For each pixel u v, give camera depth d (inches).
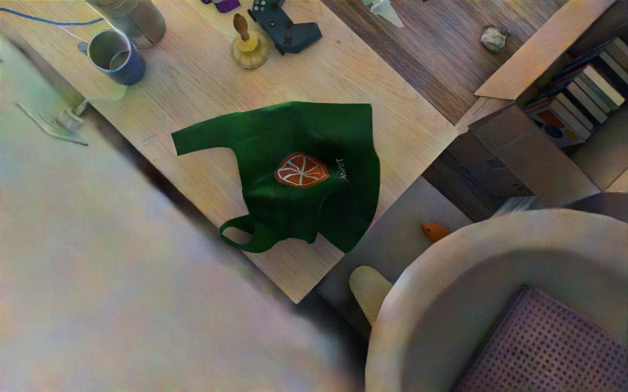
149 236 23.48
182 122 33.44
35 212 15.76
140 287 17.60
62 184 19.81
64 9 33.75
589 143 49.01
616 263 14.89
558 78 49.21
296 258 33.07
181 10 33.77
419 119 33.50
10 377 9.19
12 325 10.43
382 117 33.50
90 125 33.36
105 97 33.49
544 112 43.31
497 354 14.63
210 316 21.02
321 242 33.13
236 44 31.81
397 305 13.97
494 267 15.28
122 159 32.66
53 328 11.49
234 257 35.62
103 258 17.09
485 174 57.08
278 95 33.54
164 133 33.40
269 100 33.52
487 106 48.93
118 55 33.22
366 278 32.32
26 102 25.41
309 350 30.17
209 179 33.28
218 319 21.52
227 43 33.68
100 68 29.59
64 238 15.91
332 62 33.65
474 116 53.81
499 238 13.83
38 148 21.05
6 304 10.84
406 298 13.87
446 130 33.48
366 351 48.81
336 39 33.72
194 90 33.53
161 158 33.33
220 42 33.68
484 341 15.08
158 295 18.33
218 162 33.33
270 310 30.81
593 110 42.06
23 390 9.18
